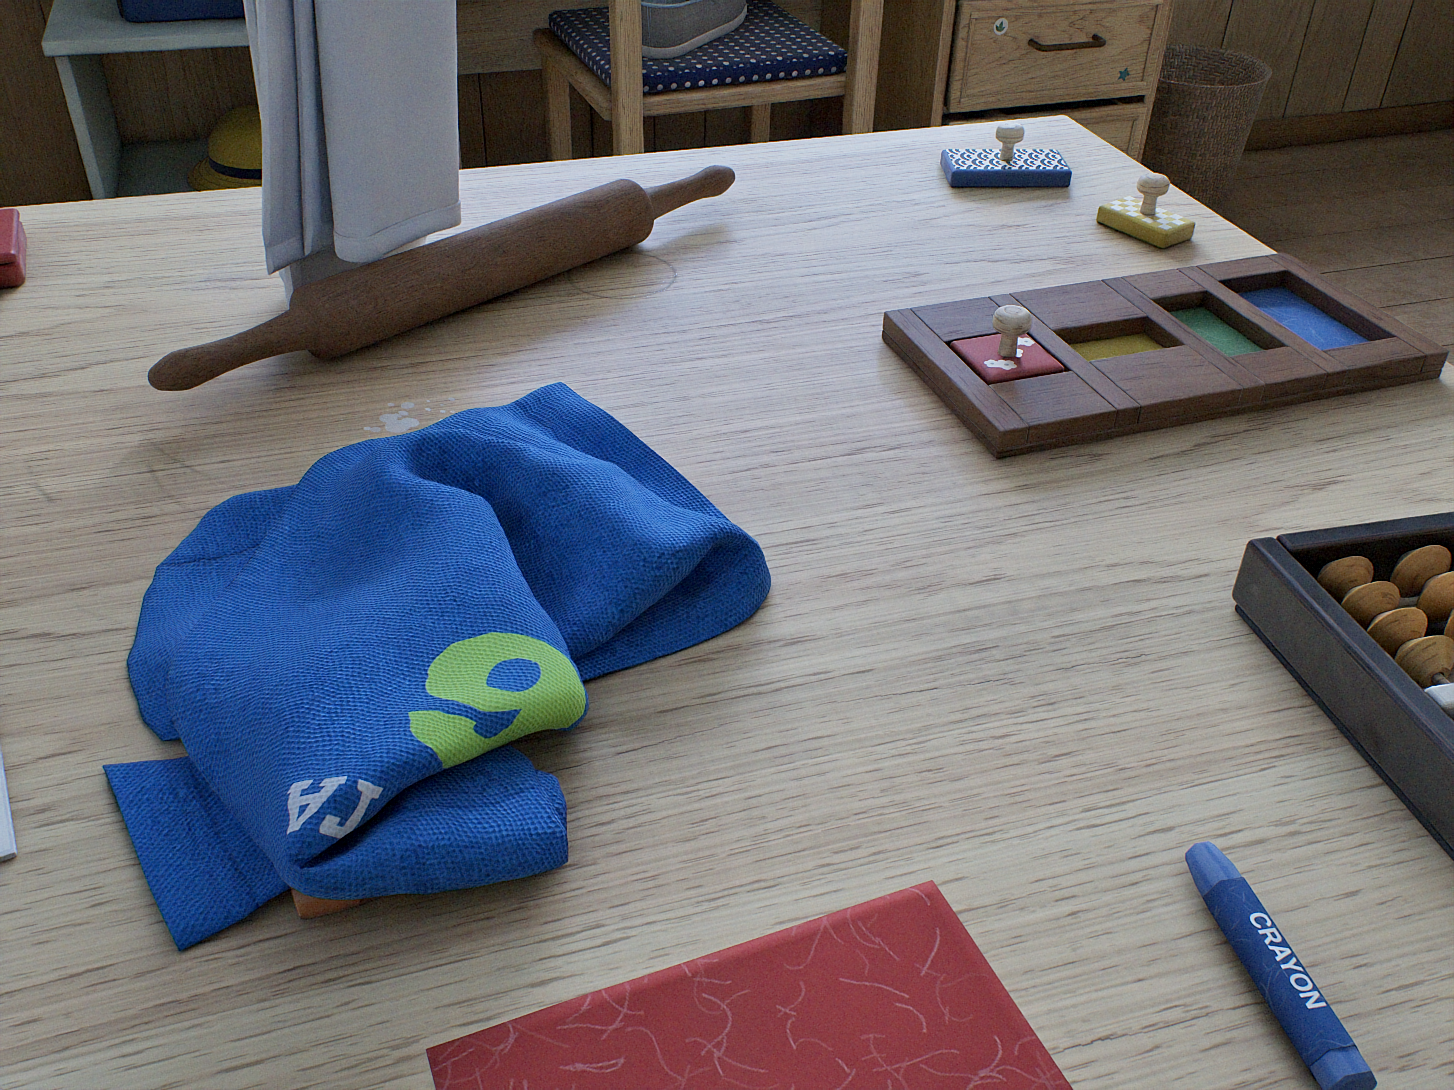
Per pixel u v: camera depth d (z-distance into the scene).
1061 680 0.492
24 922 0.397
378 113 0.652
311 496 0.544
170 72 2.331
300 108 0.637
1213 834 0.433
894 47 2.303
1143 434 0.633
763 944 0.395
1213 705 0.483
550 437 0.612
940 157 0.925
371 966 0.386
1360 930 0.404
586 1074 0.359
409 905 0.404
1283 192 2.908
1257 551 0.506
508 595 0.473
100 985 0.380
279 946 0.391
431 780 0.415
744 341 0.701
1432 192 2.920
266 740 0.413
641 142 1.889
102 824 0.427
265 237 0.656
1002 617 0.520
